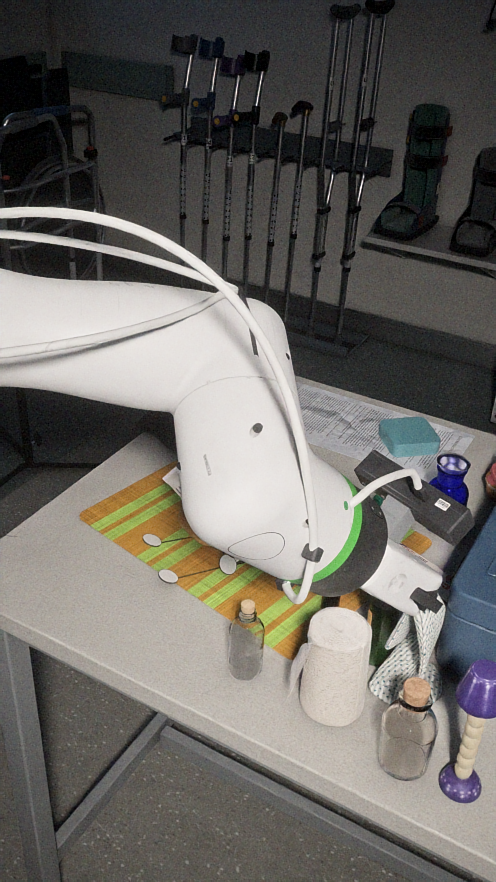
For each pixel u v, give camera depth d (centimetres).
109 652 100.9
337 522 68.0
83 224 381.6
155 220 392.3
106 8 356.6
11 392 312.4
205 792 176.8
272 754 90.4
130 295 67.7
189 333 67.8
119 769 159.7
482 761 89.9
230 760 162.2
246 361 67.7
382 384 326.8
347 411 149.7
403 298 347.0
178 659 100.4
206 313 69.0
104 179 396.6
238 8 327.9
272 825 171.0
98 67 368.9
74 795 175.2
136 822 170.6
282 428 65.3
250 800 175.6
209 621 105.7
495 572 95.8
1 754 182.8
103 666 99.4
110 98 375.3
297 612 107.3
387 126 319.2
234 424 64.5
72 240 67.5
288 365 70.7
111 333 61.4
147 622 105.2
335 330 363.0
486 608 92.3
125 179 390.6
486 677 77.6
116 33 359.4
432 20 295.0
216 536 63.0
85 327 65.6
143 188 387.8
